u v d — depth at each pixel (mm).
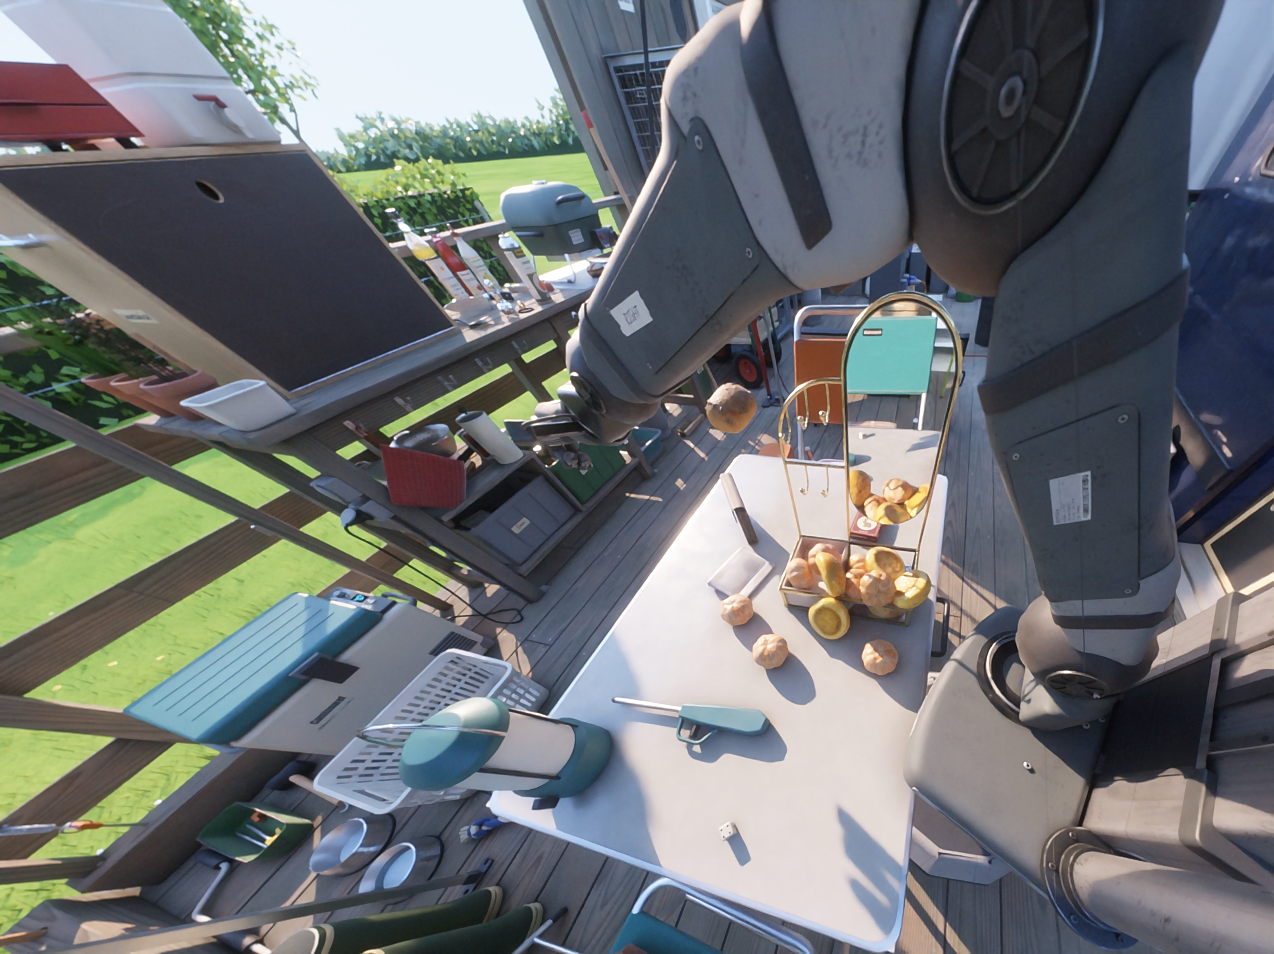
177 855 985
